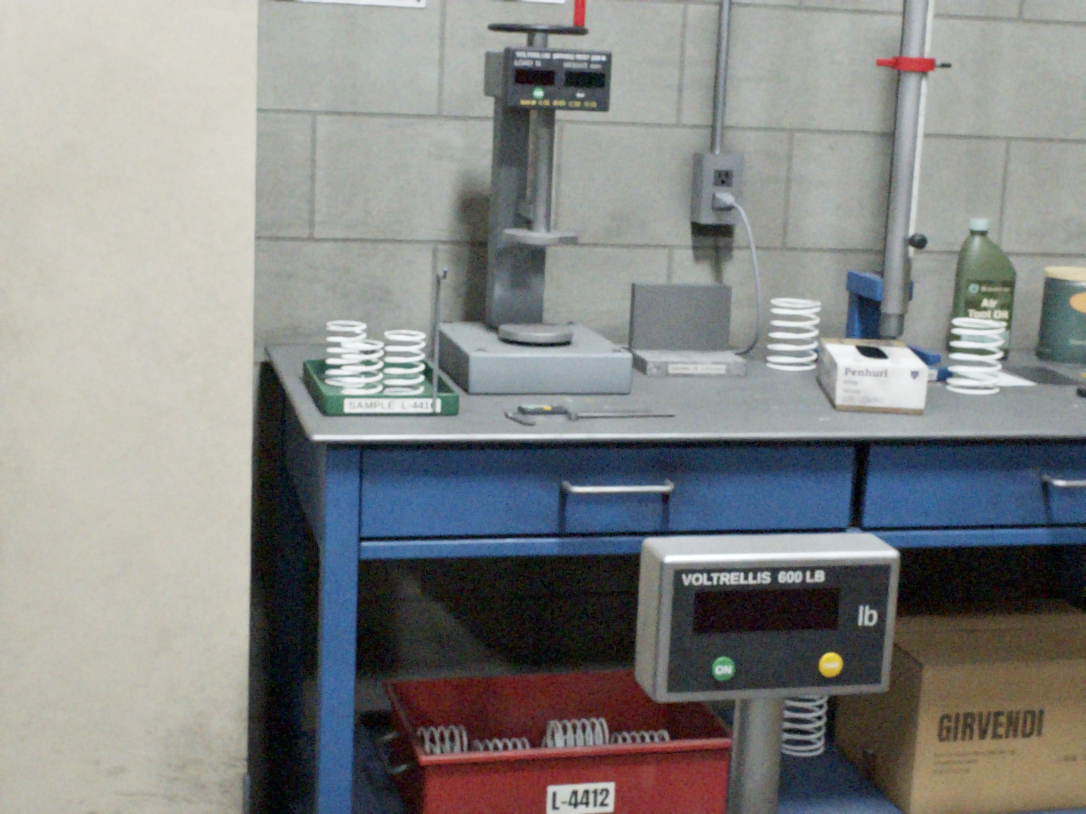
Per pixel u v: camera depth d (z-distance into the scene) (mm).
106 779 2477
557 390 2529
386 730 2986
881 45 3026
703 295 2812
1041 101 3115
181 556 2439
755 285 3058
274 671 2930
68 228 2319
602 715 2886
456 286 2936
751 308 3065
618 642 3130
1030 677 2725
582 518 2328
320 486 2346
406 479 2262
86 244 2328
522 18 2874
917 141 2751
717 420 2404
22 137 2283
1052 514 2491
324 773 2309
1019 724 2737
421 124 2869
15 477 2366
